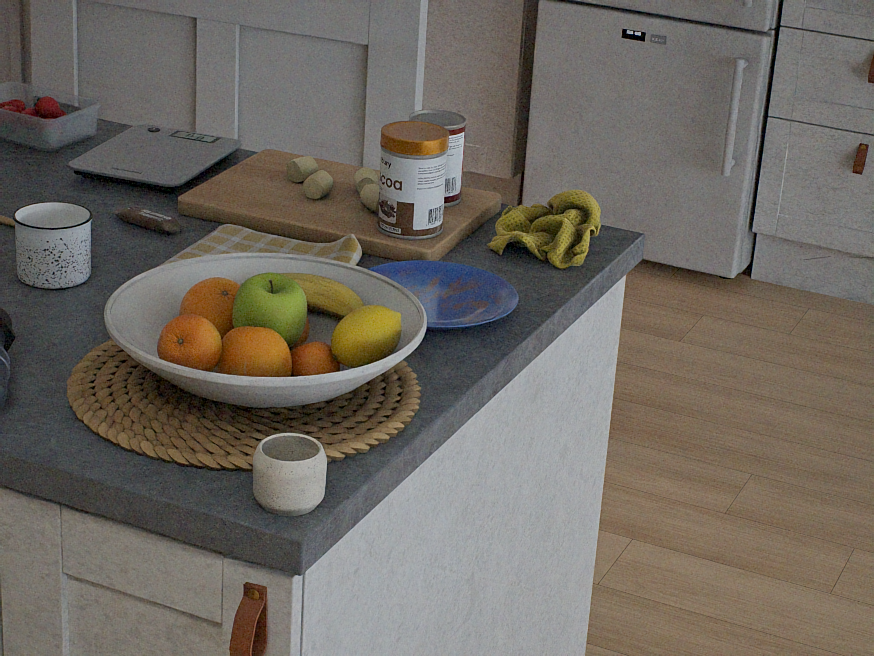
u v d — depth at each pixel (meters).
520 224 2.333
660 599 3.324
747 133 4.540
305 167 2.435
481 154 4.978
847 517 3.650
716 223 4.657
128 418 1.810
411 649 1.992
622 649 3.167
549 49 4.690
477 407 1.968
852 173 4.542
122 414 1.820
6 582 1.832
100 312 2.068
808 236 4.638
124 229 2.311
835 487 3.764
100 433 1.782
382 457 1.786
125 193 2.433
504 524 2.190
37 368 1.924
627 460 3.820
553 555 2.405
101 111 3.881
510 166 4.953
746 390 4.173
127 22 3.781
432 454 1.920
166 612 1.765
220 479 1.725
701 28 4.500
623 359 4.291
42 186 2.439
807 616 3.301
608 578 3.381
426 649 2.036
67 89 3.876
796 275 4.758
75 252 2.110
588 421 2.416
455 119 2.388
